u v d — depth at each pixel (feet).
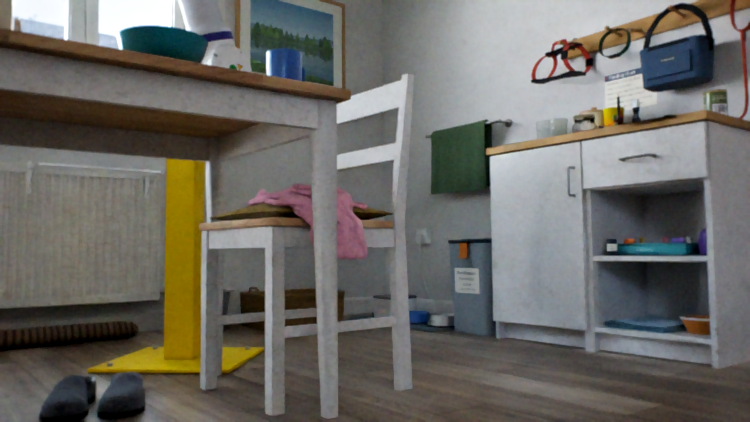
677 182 6.803
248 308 10.261
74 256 8.949
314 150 4.746
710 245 6.496
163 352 7.469
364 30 12.884
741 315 6.771
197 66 4.053
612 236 7.866
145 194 9.567
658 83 7.871
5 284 8.414
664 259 6.890
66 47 3.587
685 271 7.891
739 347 6.701
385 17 13.104
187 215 7.061
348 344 8.286
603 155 7.433
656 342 7.021
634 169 7.117
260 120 4.418
